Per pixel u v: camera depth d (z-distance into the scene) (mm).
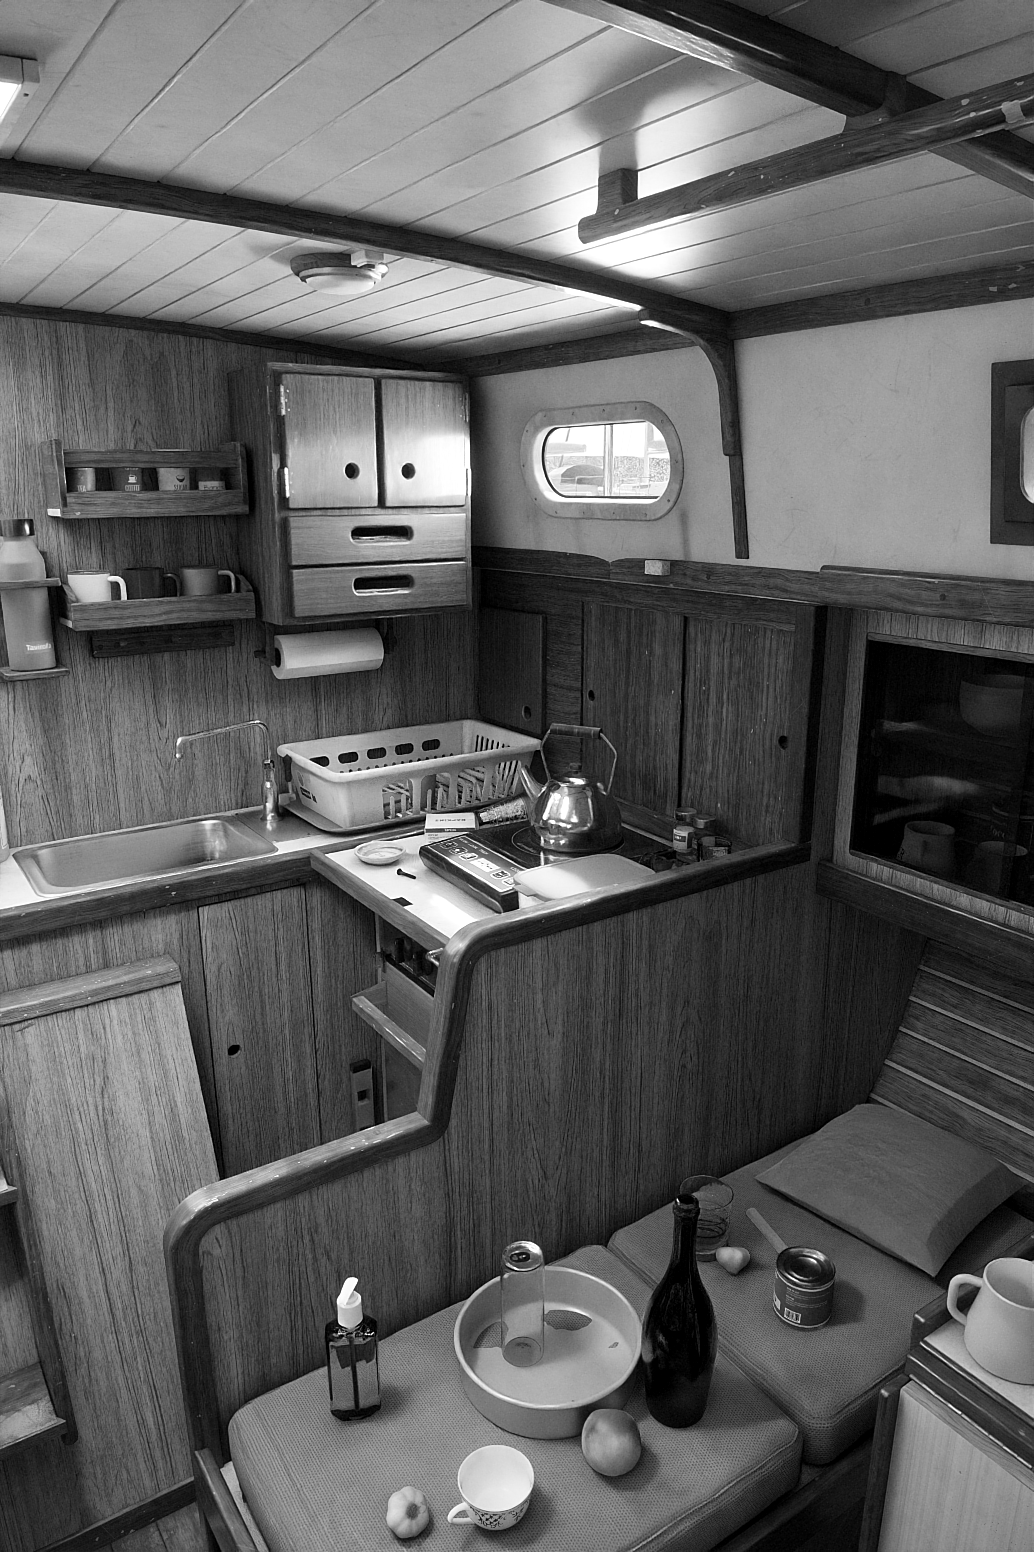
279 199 1188
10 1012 1695
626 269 1431
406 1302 1483
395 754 2453
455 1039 1421
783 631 1781
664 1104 1698
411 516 2122
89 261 1514
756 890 1708
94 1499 1651
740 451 1697
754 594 1758
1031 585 1341
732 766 1932
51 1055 1721
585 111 899
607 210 1065
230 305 1827
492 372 2132
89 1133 1733
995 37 719
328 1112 2172
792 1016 1837
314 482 1993
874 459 1498
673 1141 1732
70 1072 1732
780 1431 1296
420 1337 1437
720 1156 1811
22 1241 1546
